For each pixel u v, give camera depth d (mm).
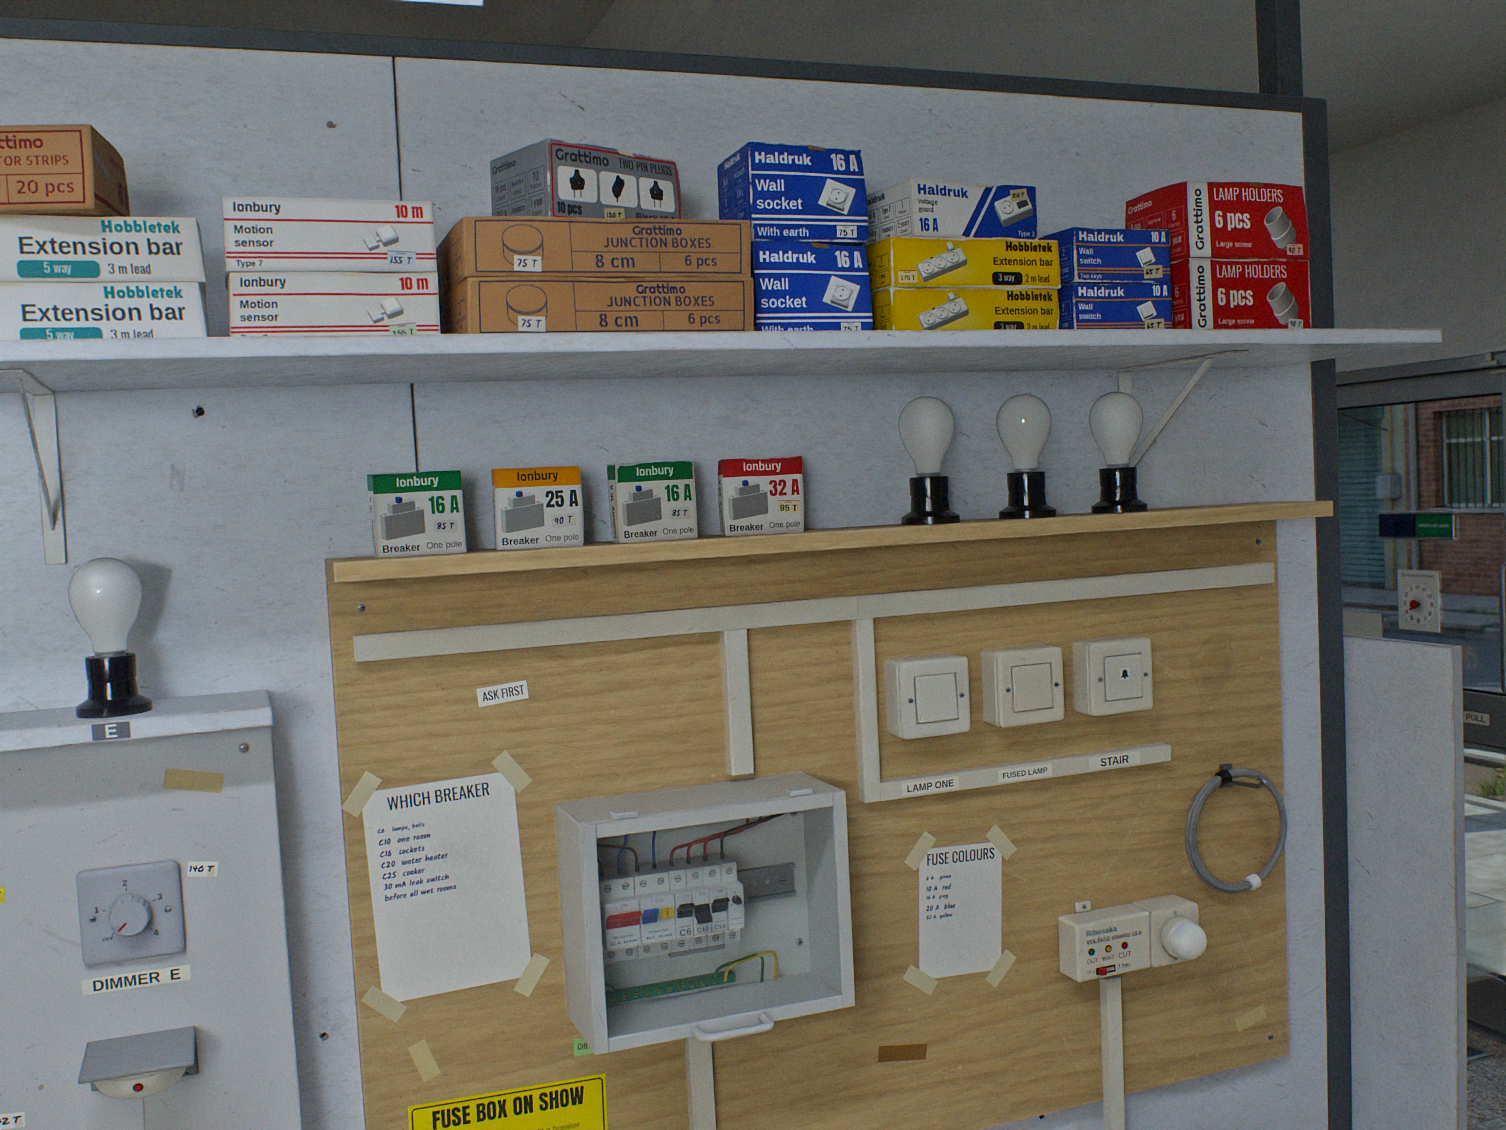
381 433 1362
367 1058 1357
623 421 1446
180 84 1287
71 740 1161
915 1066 1569
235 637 1321
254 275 1132
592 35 3160
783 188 1289
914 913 1561
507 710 1394
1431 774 1669
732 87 1475
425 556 1277
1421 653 1673
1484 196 4214
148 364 1082
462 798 1381
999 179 1590
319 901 1356
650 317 1207
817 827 1461
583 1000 1349
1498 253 4182
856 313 1318
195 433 1303
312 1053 1358
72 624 1271
